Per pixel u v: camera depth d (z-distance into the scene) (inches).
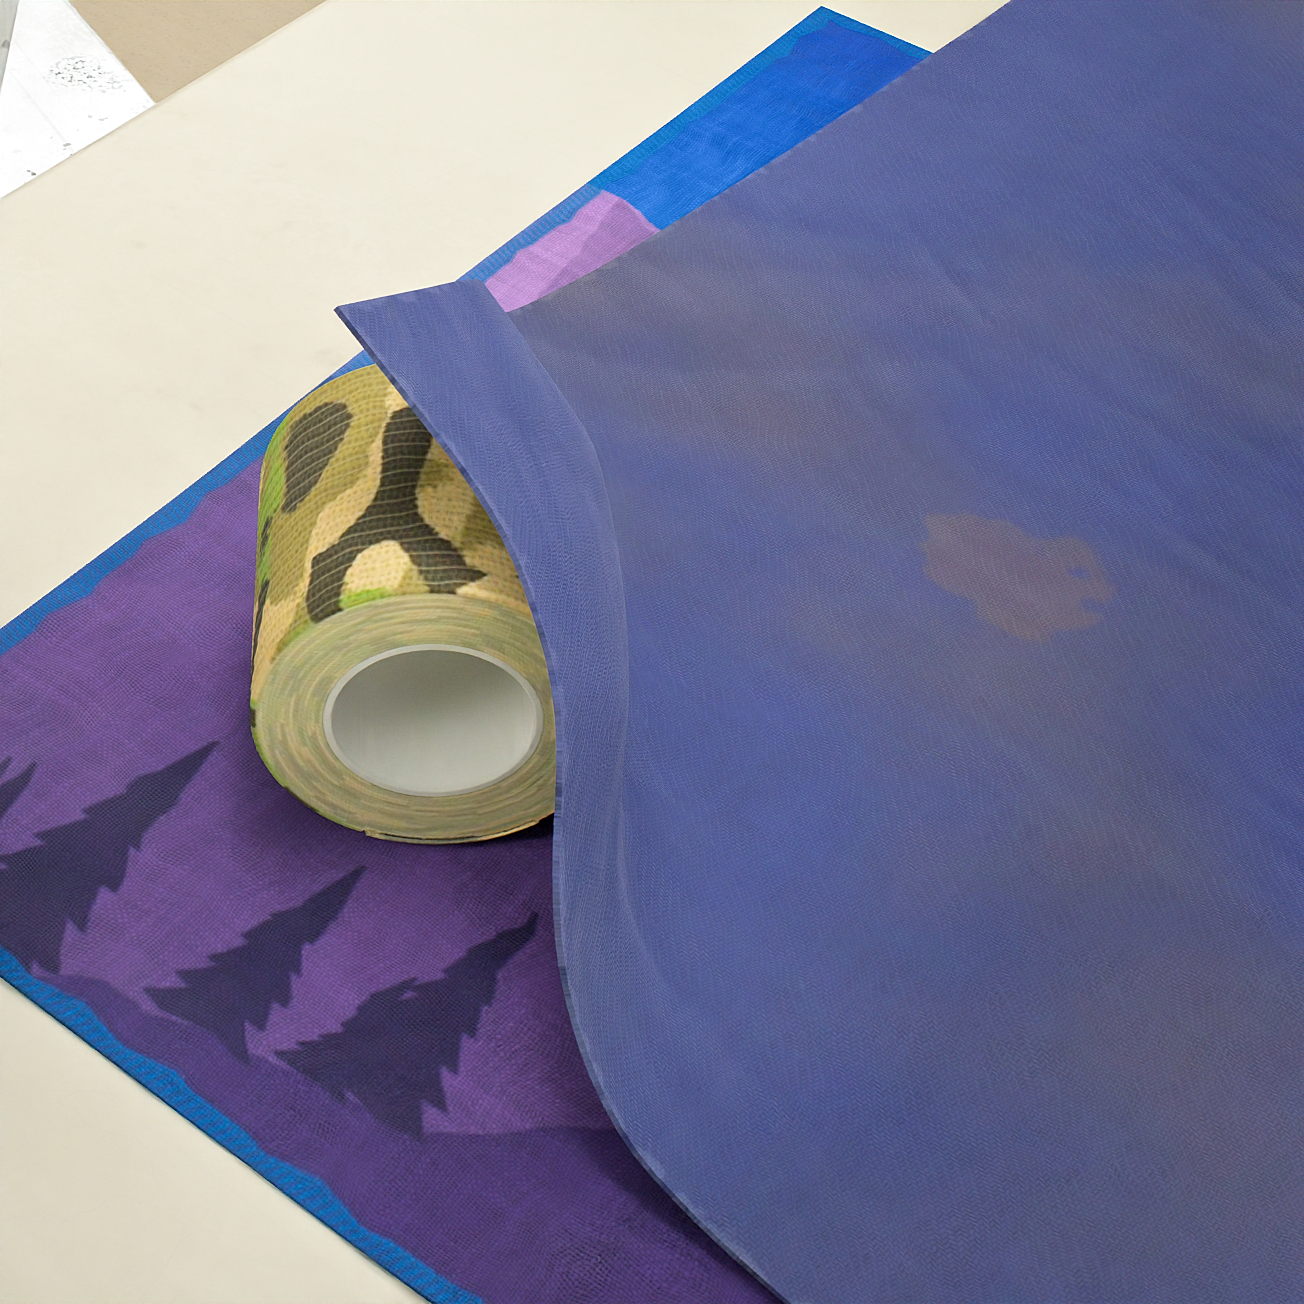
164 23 81.48
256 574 14.95
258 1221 12.87
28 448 17.31
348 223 19.62
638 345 18.52
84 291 18.71
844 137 20.90
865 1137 13.40
